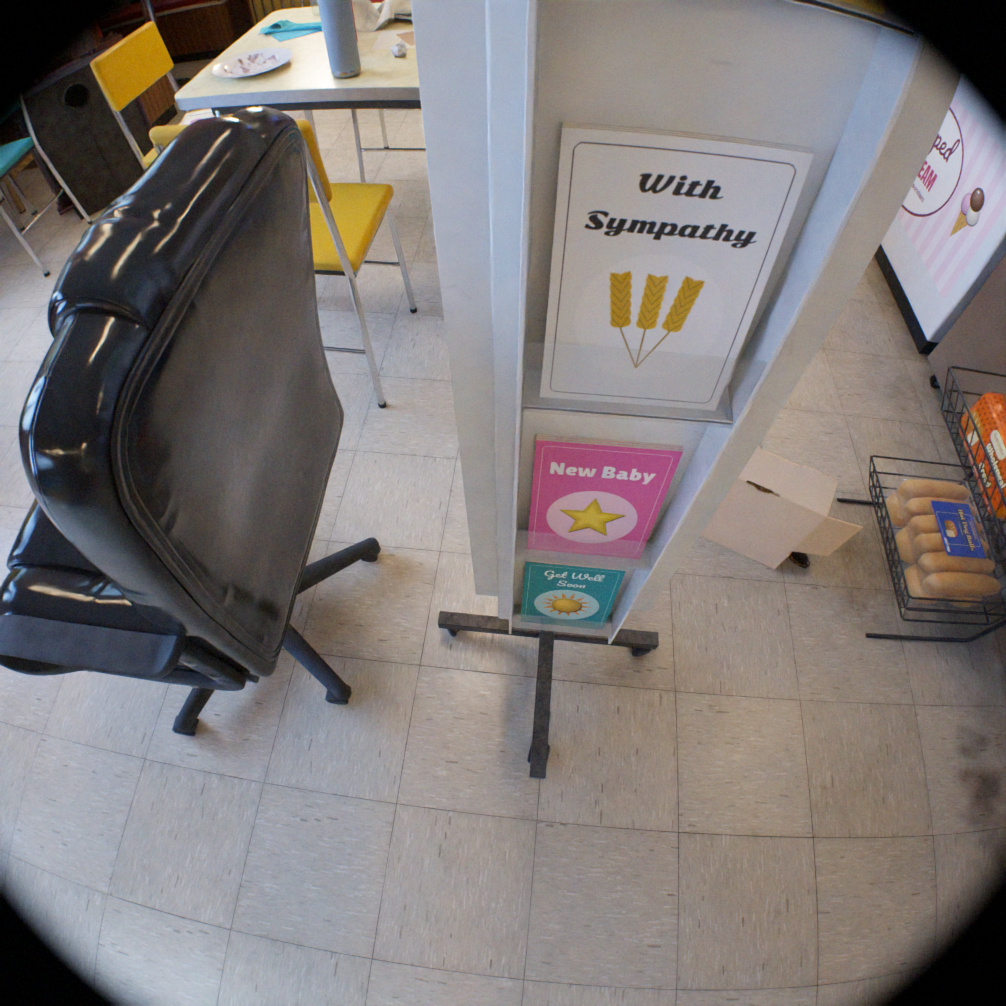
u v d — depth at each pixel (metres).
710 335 0.336
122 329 0.349
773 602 1.357
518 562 0.703
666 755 1.178
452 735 1.204
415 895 1.042
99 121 2.081
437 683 1.262
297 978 0.956
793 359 0.395
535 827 1.108
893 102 0.193
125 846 1.069
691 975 0.958
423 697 1.246
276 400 0.696
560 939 0.999
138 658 0.609
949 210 1.594
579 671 1.275
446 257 0.355
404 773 1.163
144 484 0.385
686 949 0.983
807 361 0.394
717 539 1.427
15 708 1.211
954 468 1.566
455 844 1.092
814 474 1.121
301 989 0.946
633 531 0.559
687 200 0.273
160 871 1.047
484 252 0.349
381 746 1.192
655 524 0.583
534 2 0.184
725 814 1.112
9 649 0.611
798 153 0.246
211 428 0.489
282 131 0.521
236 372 0.532
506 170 0.280
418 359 1.792
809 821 1.097
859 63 0.209
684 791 1.139
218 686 0.791
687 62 0.225
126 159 2.277
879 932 0.970
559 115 0.253
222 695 1.245
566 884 1.051
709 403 0.380
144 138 2.270
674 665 1.280
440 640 1.314
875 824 1.085
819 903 1.012
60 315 0.352
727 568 1.406
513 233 0.312
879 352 1.818
